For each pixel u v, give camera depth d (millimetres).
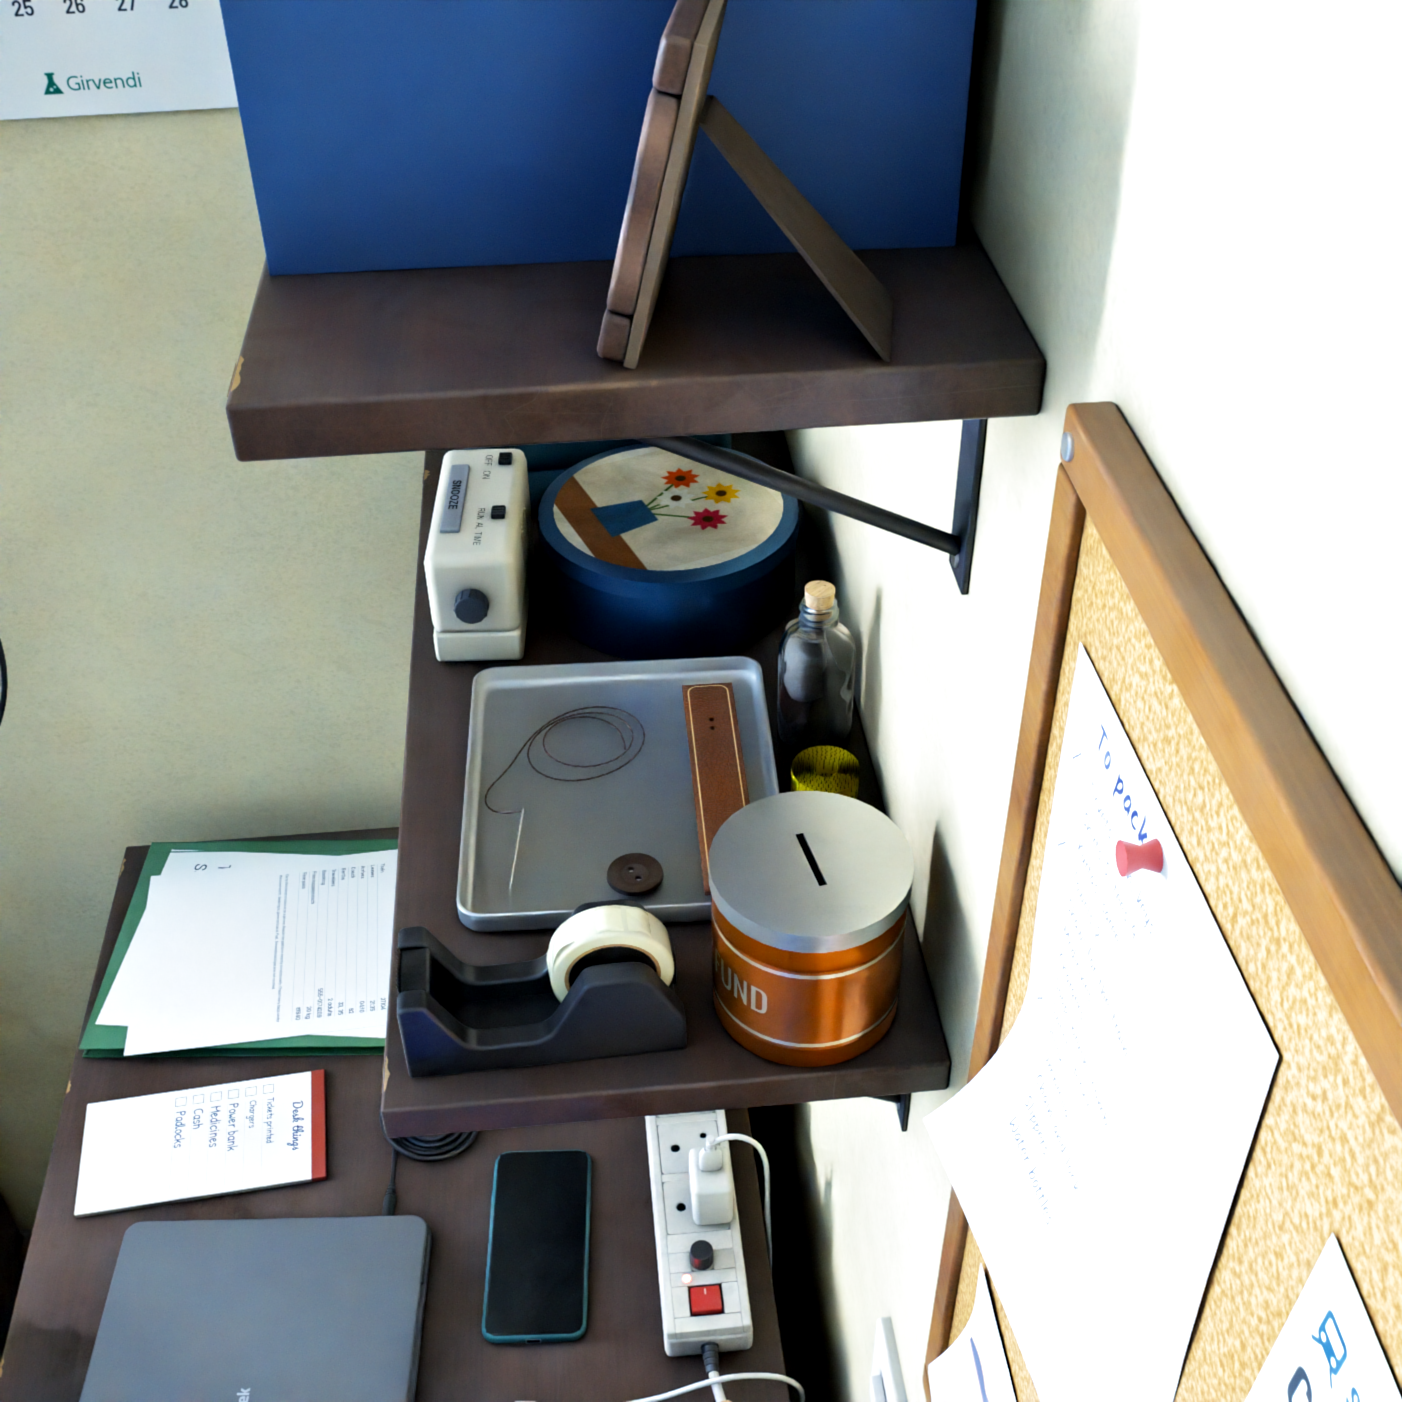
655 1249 1216
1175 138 384
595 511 950
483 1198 1252
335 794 1597
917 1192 824
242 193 1214
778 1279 1642
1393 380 290
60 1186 1261
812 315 524
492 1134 1297
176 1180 1259
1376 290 294
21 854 1606
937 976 737
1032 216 506
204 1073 1345
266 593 1441
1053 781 491
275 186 531
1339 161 304
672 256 558
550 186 539
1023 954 541
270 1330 1145
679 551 918
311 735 1548
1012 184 525
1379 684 304
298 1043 1354
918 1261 834
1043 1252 508
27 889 1636
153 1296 1165
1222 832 360
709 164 539
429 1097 703
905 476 731
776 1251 1642
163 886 1493
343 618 1467
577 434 500
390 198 537
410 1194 1255
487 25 505
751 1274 1200
